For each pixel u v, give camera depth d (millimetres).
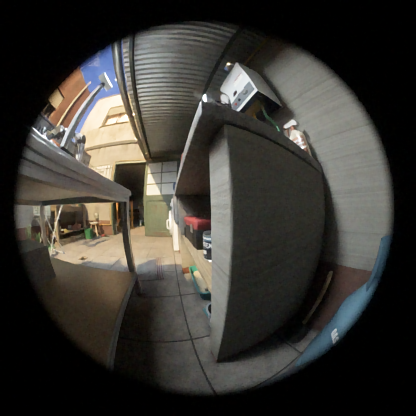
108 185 354
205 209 1090
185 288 774
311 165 247
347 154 144
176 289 752
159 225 2632
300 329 156
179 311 509
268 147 172
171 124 1593
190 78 696
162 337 280
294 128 321
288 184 187
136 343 187
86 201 501
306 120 282
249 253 152
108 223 2331
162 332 316
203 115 132
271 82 343
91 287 300
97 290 303
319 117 204
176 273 1019
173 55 312
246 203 151
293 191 193
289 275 196
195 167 358
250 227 152
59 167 91
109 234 2327
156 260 1282
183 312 504
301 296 257
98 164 2195
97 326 106
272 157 174
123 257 1231
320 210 264
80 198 479
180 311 509
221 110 140
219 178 173
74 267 374
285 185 183
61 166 98
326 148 240
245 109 511
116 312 229
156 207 2633
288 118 382
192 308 545
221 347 141
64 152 92
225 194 156
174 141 2189
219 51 290
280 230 175
